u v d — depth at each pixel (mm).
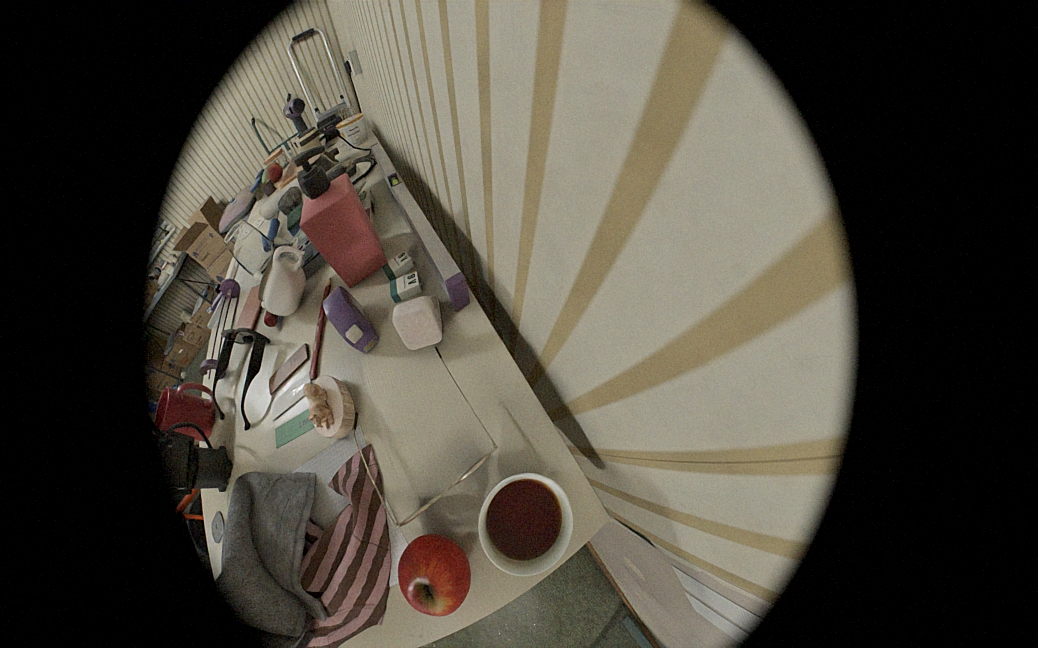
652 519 154
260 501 117
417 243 315
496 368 236
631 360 114
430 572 111
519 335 293
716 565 77
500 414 216
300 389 214
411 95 200
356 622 110
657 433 113
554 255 139
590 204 90
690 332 70
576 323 154
